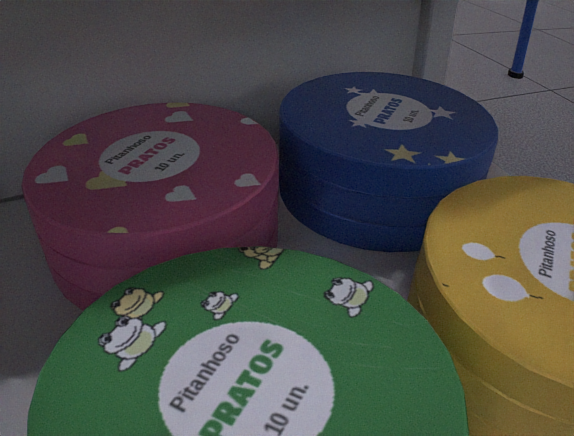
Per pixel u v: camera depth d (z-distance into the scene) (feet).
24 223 1.137
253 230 0.892
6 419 0.726
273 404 0.529
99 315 0.630
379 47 1.378
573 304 0.636
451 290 0.665
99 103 1.173
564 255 0.718
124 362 0.571
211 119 1.077
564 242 0.743
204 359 0.577
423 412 0.516
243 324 0.621
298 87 1.218
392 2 1.307
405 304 0.646
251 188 0.863
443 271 0.695
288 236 1.100
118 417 0.512
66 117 1.160
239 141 0.997
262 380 0.554
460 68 3.154
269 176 0.896
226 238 0.842
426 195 0.964
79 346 0.588
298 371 0.564
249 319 0.628
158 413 0.518
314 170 1.019
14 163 1.171
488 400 0.632
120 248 0.778
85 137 1.020
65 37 1.052
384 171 0.935
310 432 0.501
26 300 0.938
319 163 0.999
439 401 0.527
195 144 0.988
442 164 0.932
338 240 1.074
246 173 0.901
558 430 0.584
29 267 1.015
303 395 0.538
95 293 0.862
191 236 0.795
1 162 1.156
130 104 1.206
